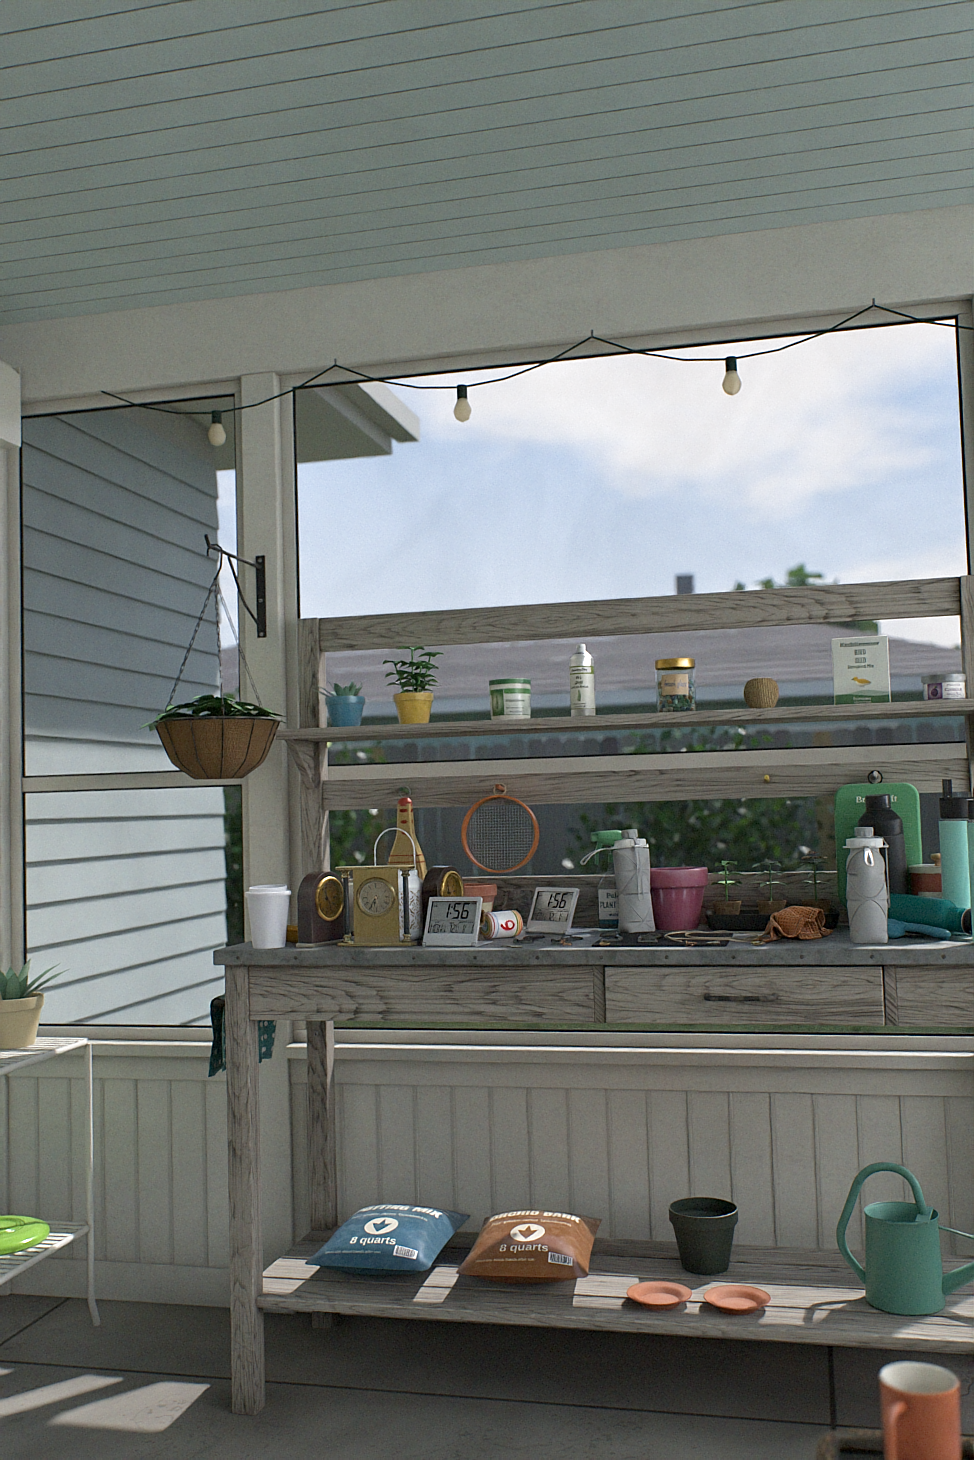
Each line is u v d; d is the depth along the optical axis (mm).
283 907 2651
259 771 3200
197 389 3324
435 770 3140
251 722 2856
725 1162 2915
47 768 3708
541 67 2296
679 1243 2694
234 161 2596
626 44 2234
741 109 2455
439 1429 2511
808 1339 2370
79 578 3913
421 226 2910
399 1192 3083
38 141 2497
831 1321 2413
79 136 2483
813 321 2978
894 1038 2863
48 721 3725
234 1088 2633
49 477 3784
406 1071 3088
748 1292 2525
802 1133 2881
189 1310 3150
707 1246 2657
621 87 2368
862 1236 2839
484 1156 3041
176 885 4450
